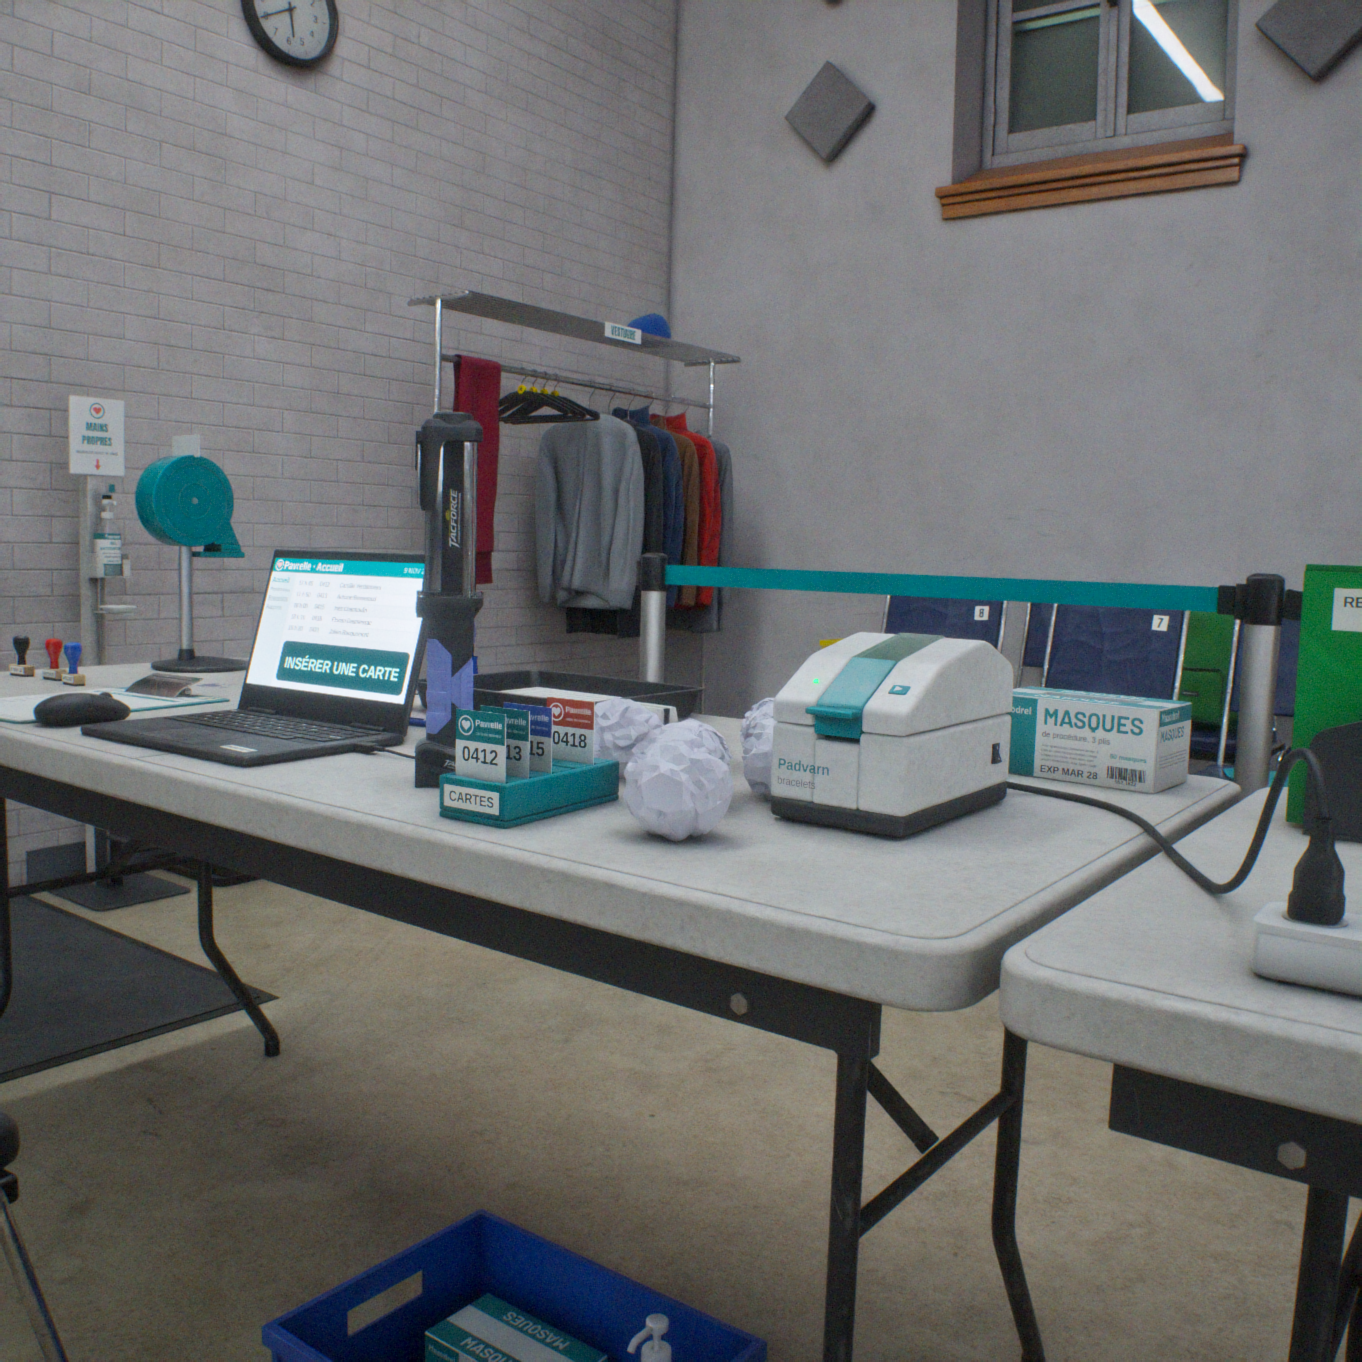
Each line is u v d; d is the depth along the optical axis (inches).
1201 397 163.45
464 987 107.31
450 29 170.20
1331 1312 30.93
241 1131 79.34
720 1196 73.36
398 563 57.94
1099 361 171.24
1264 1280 65.11
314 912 127.53
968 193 179.79
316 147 154.60
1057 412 175.28
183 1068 88.52
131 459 138.66
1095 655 135.84
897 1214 71.72
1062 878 35.46
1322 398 154.61
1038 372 176.54
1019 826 42.06
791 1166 77.26
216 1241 66.47
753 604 208.04
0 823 73.90
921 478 188.47
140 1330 58.35
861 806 39.98
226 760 49.17
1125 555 170.86
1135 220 166.97
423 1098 85.31
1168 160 161.94
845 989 30.24
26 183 126.37
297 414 155.96
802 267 198.43
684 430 191.20
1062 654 138.08
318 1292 62.26
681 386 214.09
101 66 131.48
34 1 124.99
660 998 35.45
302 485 157.48
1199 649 150.78
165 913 125.23
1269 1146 25.76
